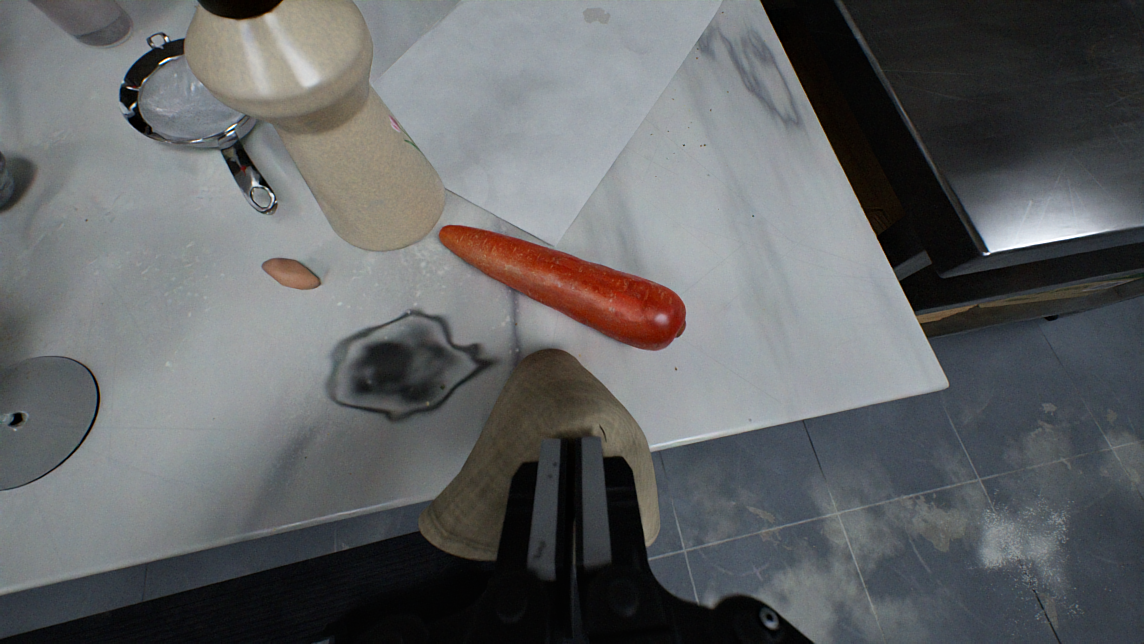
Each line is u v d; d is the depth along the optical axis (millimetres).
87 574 207
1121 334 1253
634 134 312
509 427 139
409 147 226
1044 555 1039
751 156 310
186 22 330
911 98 337
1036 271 661
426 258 270
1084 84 350
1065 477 1106
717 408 246
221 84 152
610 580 70
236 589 939
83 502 215
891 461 1099
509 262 236
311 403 237
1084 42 368
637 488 150
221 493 219
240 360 243
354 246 271
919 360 262
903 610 985
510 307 261
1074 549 1047
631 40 343
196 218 273
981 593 1005
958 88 343
